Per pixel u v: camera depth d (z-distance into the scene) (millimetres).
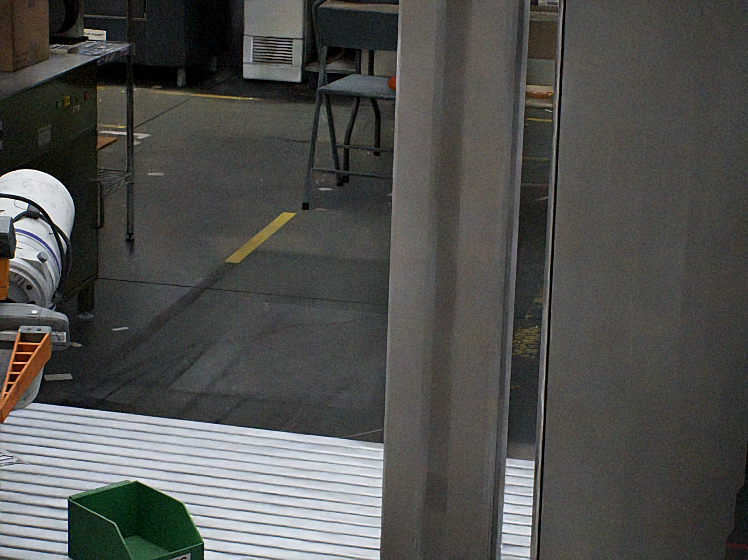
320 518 2509
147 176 7834
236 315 5977
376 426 5042
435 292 706
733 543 4366
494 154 679
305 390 5304
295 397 5245
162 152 8298
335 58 10113
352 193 7654
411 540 723
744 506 4585
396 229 694
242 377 5396
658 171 1092
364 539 2445
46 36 5590
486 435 706
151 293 6184
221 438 2783
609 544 997
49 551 2383
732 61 1560
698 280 1433
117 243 6781
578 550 860
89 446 2735
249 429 2823
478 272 691
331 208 7395
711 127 1401
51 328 1928
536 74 9584
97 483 2600
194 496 2566
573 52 747
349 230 7069
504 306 718
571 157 767
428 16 672
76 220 5653
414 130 684
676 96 1108
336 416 5107
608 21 790
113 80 9998
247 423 5033
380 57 9740
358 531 2469
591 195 802
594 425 863
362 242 6904
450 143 691
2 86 5164
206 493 2579
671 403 1208
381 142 8657
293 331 5833
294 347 5679
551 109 9588
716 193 1574
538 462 717
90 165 5725
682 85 1123
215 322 5898
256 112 9262
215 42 10209
